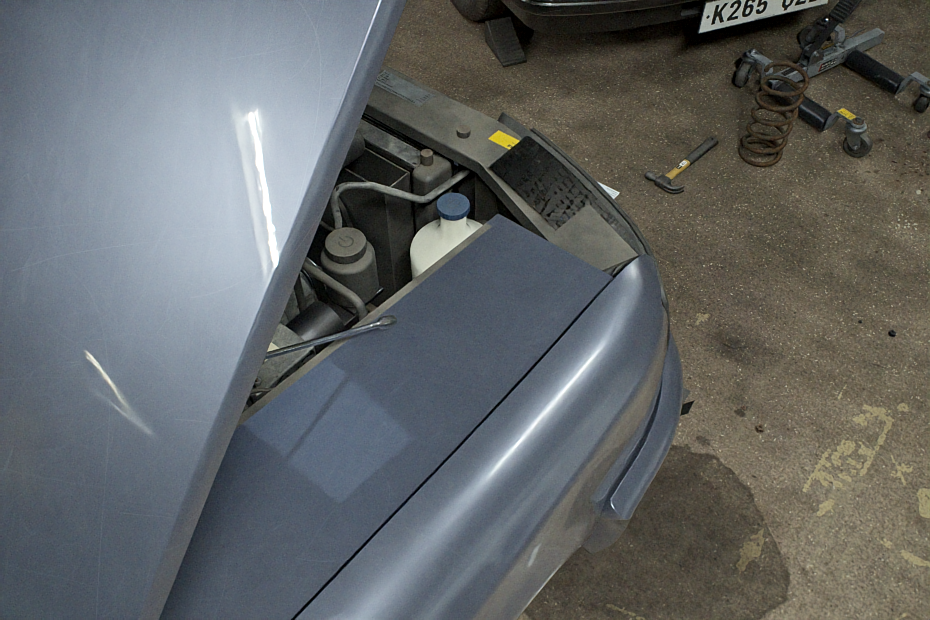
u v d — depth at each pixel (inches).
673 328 92.31
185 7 20.89
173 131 21.19
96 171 22.34
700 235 101.53
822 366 88.94
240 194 20.42
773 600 72.89
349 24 18.99
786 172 108.85
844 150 111.64
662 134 113.92
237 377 20.95
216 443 21.67
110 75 22.01
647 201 105.41
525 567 37.90
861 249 99.94
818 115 111.58
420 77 122.53
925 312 93.66
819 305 94.37
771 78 104.19
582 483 40.13
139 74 21.59
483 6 122.43
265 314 20.65
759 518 77.82
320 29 19.30
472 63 124.75
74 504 23.34
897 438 83.27
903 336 91.49
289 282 20.93
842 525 77.35
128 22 21.69
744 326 92.46
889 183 107.42
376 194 57.47
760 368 88.80
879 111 117.01
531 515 36.93
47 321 23.34
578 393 39.75
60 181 22.91
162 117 21.33
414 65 124.47
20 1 23.37
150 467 22.00
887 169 109.16
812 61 117.49
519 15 110.42
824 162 110.09
